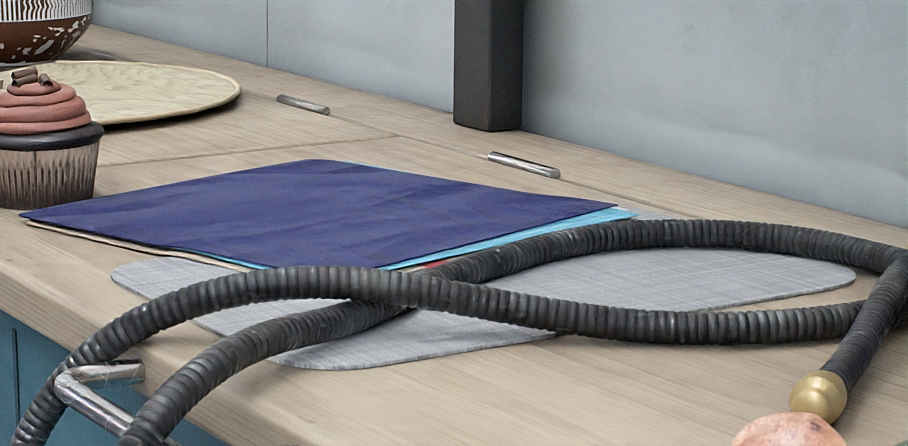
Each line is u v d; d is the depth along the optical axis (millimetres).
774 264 899
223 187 1038
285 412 687
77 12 1500
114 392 847
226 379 698
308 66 1478
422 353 754
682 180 1096
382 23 1388
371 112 1305
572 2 1208
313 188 1038
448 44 1323
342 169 1089
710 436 667
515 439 662
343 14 1429
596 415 688
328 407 693
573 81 1216
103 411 710
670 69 1139
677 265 896
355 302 774
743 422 682
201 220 960
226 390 715
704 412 692
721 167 1112
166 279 859
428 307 772
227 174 1074
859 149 1022
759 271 886
